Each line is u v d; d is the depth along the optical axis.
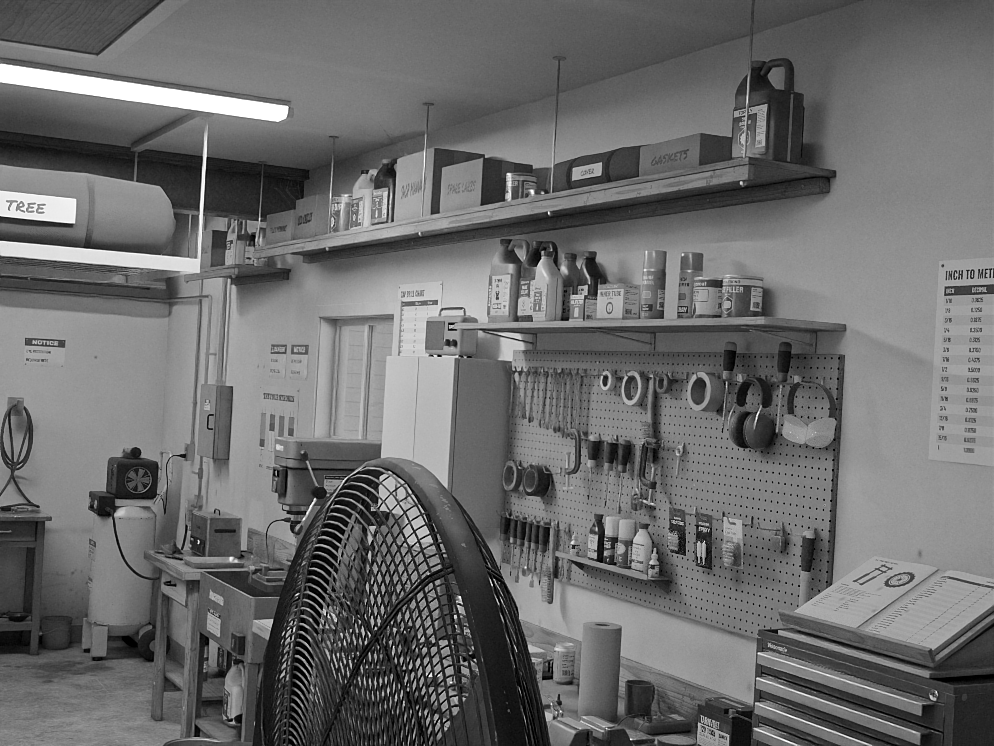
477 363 4.944
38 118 5.942
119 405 9.144
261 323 7.559
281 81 4.892
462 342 5.094
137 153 6.457
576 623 4.554
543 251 4.493
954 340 3.176
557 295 4.435
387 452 5.374
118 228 5.428
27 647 8.800
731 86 3.967
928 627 2.855
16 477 8.851
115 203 5.419
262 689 1.532
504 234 5.059
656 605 4.123
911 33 3.350
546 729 1.104
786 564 3.618
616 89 4.506
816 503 3.529
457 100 5.053
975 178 3.149
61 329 8.960
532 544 4.722
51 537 8.960
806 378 3.587
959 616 2.849
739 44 3.944
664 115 4.257
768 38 3.831
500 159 5.194
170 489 9.014
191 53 4.530
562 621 4.632
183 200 6.784
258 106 5.185
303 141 6.154
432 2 3.749
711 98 4.049
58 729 6.911
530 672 1.121
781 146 3.513
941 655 2.761
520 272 4.748
